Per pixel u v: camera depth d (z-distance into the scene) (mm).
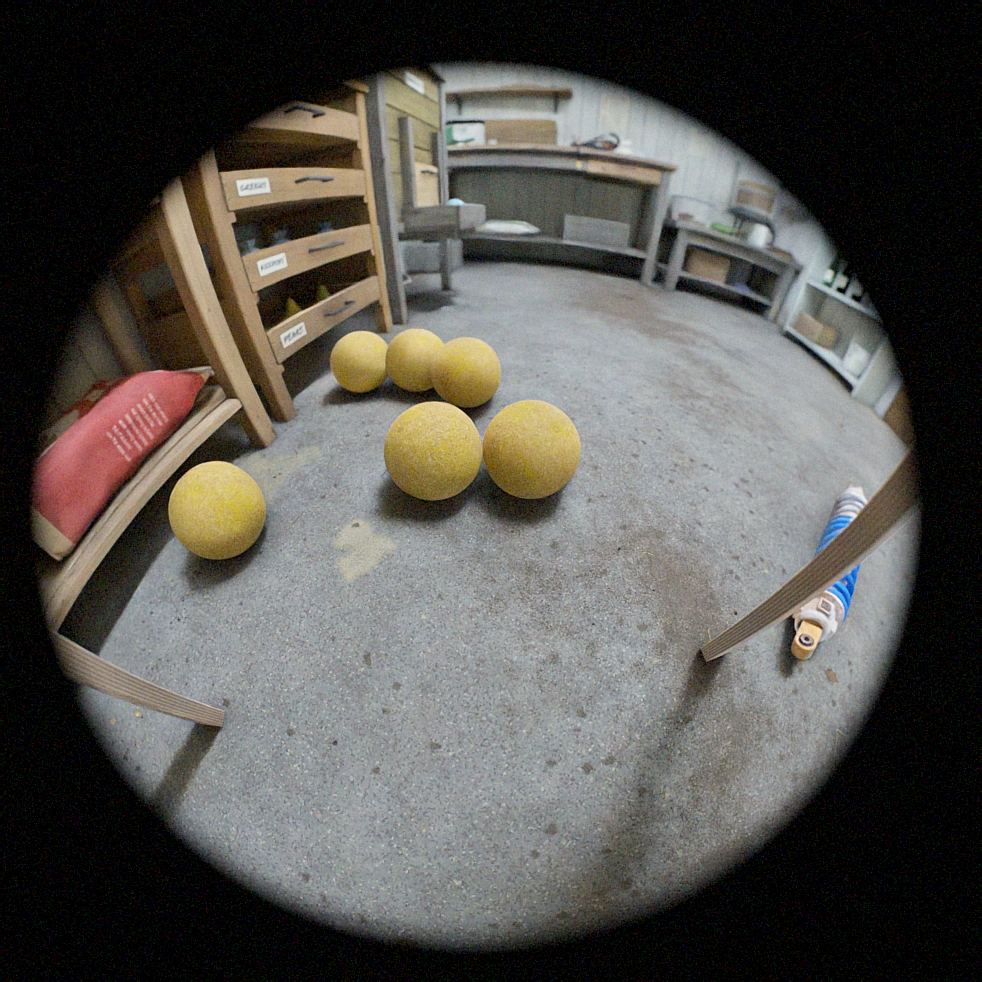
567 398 715
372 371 664
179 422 450
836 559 128
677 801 231
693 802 227
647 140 1341
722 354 1011
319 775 259
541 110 1360
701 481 539
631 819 227
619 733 289
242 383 509
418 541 459
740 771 237
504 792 257
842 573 129
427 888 190
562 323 1085
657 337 1054
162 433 411
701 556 433
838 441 671
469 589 410
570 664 344
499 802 250
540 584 413
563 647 358
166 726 261
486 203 2035
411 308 1226
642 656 344
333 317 730
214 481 356
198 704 235
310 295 930
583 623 376
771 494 518
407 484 436
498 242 2270
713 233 1381
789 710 269
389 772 268
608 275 1943
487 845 221
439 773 269
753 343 1191
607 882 185
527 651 356
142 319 498
